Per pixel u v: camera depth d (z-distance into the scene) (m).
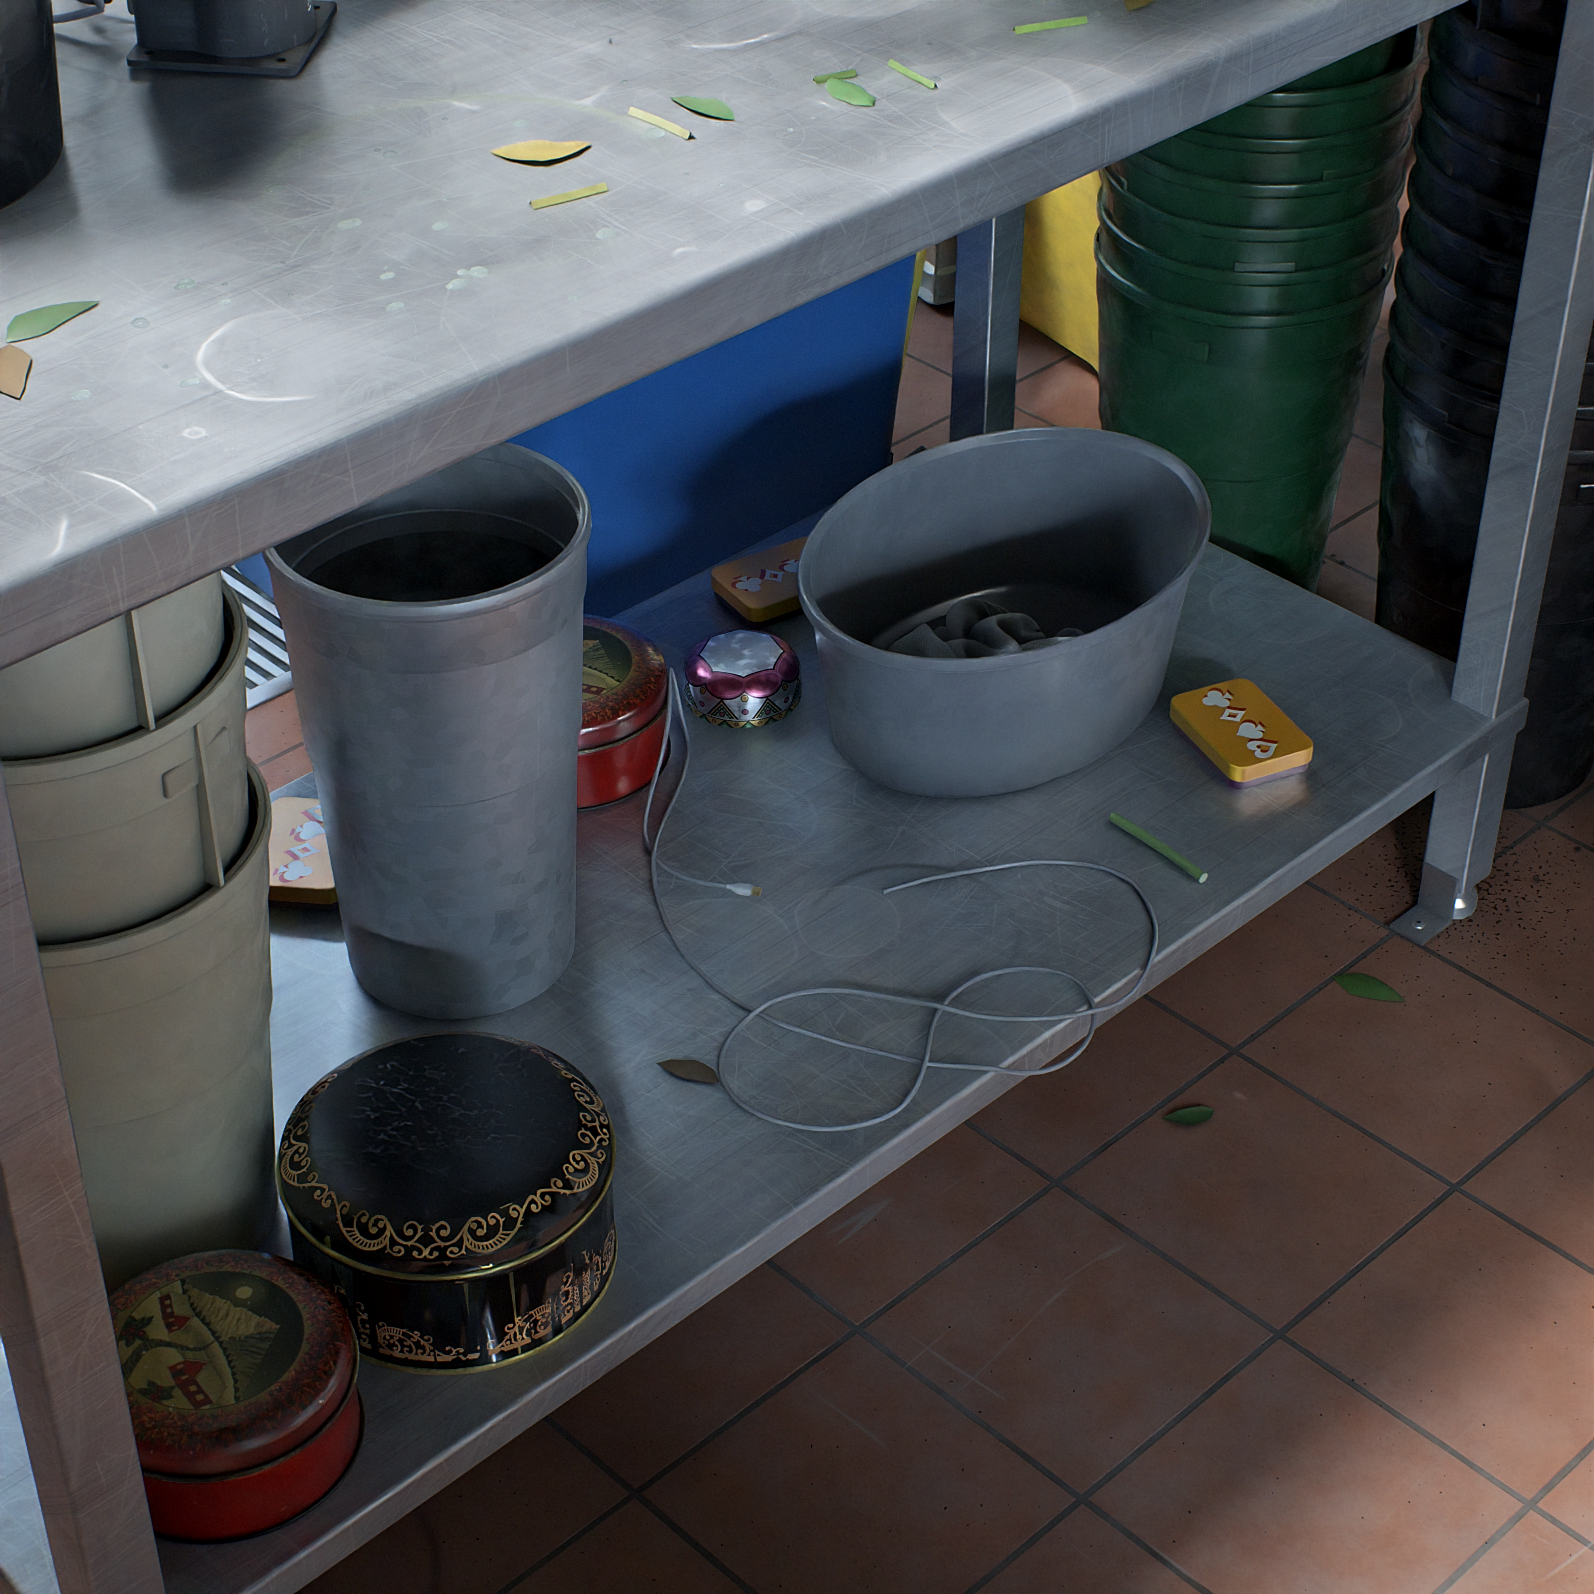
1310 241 2.337
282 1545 1.586
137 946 1.531
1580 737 2.411
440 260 1.351
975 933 1.999
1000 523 2.293
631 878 2.045
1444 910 2.316
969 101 1.494
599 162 1.435
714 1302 1.998
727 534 2.500
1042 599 2.320
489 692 1.758
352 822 1.838
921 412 2.966
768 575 2.316
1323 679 2.241
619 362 1.324
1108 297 2.454
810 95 1.499
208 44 1.519
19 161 1.387
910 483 2.234
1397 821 2.428
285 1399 1.568
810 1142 1.836
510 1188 1.654
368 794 1.807
